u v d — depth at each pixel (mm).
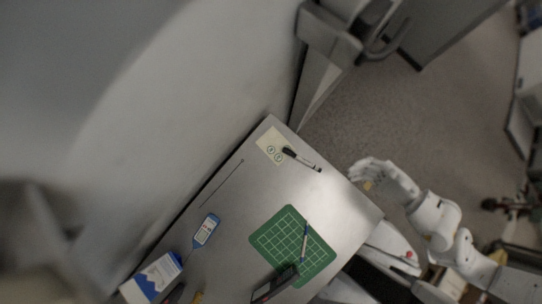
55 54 79
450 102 1402
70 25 77
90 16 85
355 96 1408
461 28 864
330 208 584
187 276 556
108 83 134
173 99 228
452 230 294
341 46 309
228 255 567
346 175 1335
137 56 142
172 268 477
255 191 593
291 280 492
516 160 1320
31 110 82
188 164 416
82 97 118
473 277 334
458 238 296
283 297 546
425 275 1194
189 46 187
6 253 84
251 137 614
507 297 238
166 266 461
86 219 206
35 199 96
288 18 310
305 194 590
